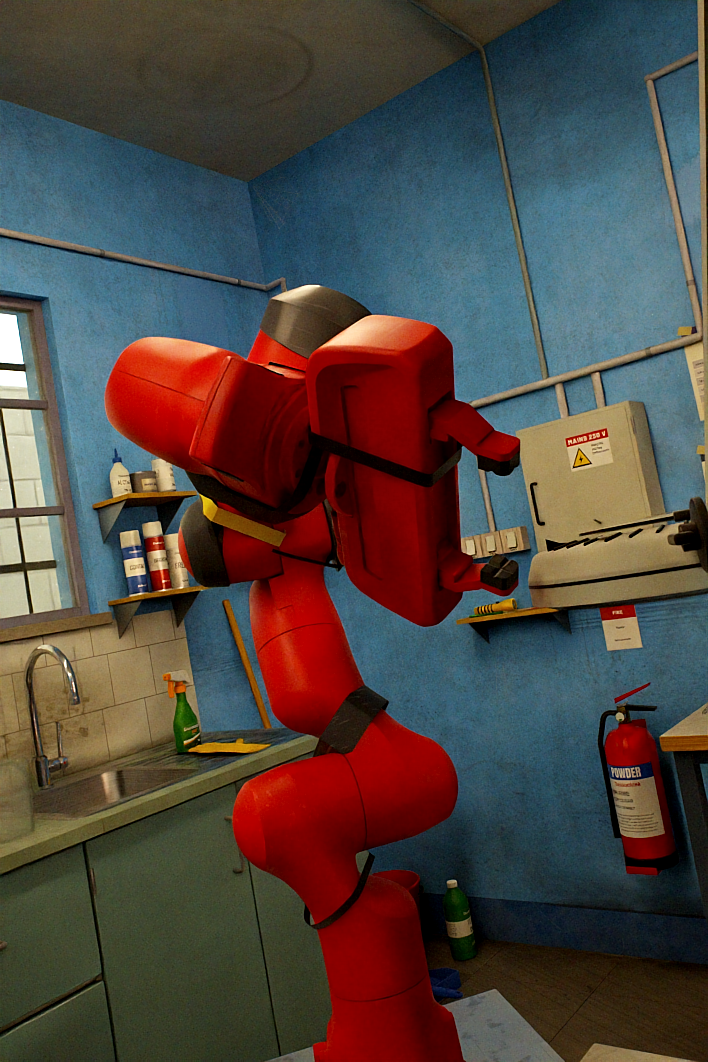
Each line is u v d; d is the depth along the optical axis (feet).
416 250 10.019
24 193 8.835
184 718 8.211
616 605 8.850
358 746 3.279
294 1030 7.016
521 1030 3.605
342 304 2.203
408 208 10.051
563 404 8.978
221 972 6.577
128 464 9.226
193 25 8.229
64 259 9.064
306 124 10.331
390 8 8.490
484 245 9.504
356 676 3.454
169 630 9.224
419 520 1.723
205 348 2.008
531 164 9.130
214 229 10.863
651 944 8.826
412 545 1.778
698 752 6.280
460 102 9.580
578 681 9.138
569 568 1.702
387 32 8.857
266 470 1.804
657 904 8.767
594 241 8.777
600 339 8.797
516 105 9.193
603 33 8.606
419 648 10.296
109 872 6.016
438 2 8.528
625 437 8.290
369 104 10.140
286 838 3.055
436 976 9.204
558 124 8.932
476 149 9.497
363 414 1.667
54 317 8.846
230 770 6.917
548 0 8.802
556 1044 7.614
